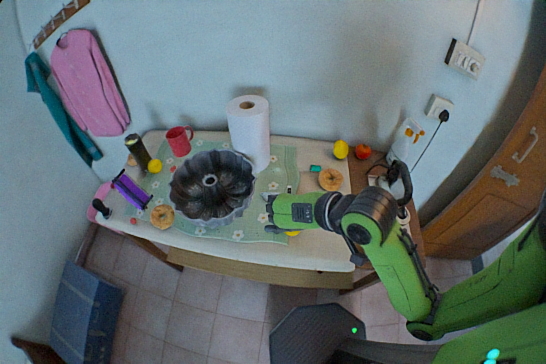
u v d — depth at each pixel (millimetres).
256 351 956
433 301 246
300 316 888
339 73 585
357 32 456
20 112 468
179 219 597
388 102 629
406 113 644
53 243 859
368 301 1123
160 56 576
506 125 482
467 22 275
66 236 1006
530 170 393
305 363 737
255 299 1157
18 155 524
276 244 559
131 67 603
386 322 1021
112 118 748
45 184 798
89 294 782
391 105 635
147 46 535
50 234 838
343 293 1087
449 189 925
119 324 944
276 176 698
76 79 556
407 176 517
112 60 562
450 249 1098
